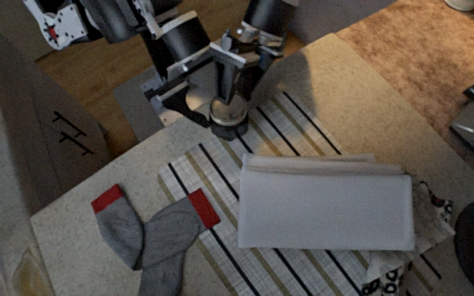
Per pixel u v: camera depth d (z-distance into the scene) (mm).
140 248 315
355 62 448
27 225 334
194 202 346
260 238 300
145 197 353
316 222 292
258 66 362
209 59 324
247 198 323
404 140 384
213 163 370
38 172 485
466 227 310
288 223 300
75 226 335
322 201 298
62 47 347
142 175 366
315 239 283
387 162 369
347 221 283
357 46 468
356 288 298
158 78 927
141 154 379
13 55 681
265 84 426
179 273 310
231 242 327
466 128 344
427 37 486
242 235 309
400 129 392
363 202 285
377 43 473
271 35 269
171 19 298
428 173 360
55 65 1638
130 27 305
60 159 622
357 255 315
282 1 244
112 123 1431
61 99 894
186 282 308
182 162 371
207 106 410
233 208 345
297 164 331
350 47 466
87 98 1508
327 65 444
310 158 343
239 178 361
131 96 941
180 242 324
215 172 365
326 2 1198
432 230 303
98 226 336
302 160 330
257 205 317
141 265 313
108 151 1154
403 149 377
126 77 1564
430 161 368
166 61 730
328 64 445
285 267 313
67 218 339
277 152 376
